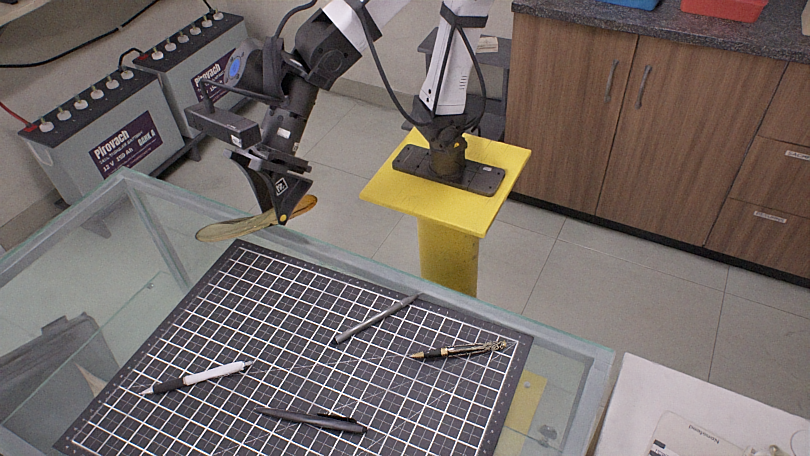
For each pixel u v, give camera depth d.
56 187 2.246
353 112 2.847
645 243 2.152
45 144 2.009
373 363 0.728
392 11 0.755
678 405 0.909
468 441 0.652
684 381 0.938
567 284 2.035
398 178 1.027
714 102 1.645
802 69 1.481
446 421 0.670
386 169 1.046
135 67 2.567
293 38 2.873
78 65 2.327
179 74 2.405
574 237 2.191
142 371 0.736
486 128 2.288
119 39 2.455
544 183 2.147
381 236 2.244
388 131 2.723
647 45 1.626
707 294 1.975
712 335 1.861
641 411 0.905
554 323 1.924
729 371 1.770
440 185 1.009
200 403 0.701
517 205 2.328
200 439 0.669
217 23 2.590
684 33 1.539
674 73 1.643
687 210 1.930
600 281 2.037
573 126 1.921
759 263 1.936
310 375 0.721
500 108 2.484
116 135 2.218
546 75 1.841
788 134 1.607
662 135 1.790
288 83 0.768
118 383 0.726
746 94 1.588
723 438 0.869
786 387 1.724
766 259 1.913
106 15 2.370
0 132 2.135
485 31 2.340
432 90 0.889
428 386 0.702
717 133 1.702
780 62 1.494
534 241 2.186
